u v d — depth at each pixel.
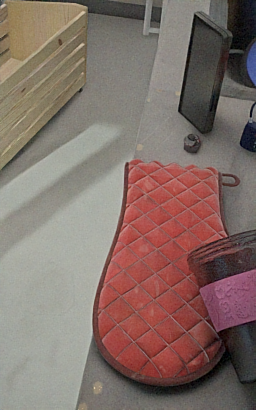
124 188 0.695
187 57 0.775
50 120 2.263
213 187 0.694
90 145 2.172
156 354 0.527
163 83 0.890
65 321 1.620
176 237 0.630
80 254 1.795
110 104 2.366
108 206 1.952
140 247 0.616
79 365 1.528
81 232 1.860
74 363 1.531
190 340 0.540
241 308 0.498
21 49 2.425
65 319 1.625
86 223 1.890
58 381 1.492
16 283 1.701
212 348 0.540
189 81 0.790
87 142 2.183
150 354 0.526
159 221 0.645
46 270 1.742
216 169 0.722
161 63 0.931
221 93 0.879
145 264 0.600
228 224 0.687
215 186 0.698
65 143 2.170
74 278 1.728
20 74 1.888
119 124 2.276
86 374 0.538
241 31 1.249
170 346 0.534
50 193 1.976
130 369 0.525
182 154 0.773
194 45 0.753
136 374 0.522
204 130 0.798
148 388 0.532
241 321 0.499
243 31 1.248
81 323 1.619
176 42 0.982
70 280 1.722
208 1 1.099
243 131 0.771
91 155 2.132
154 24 2.868
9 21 2.357
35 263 1.758
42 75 2.030
